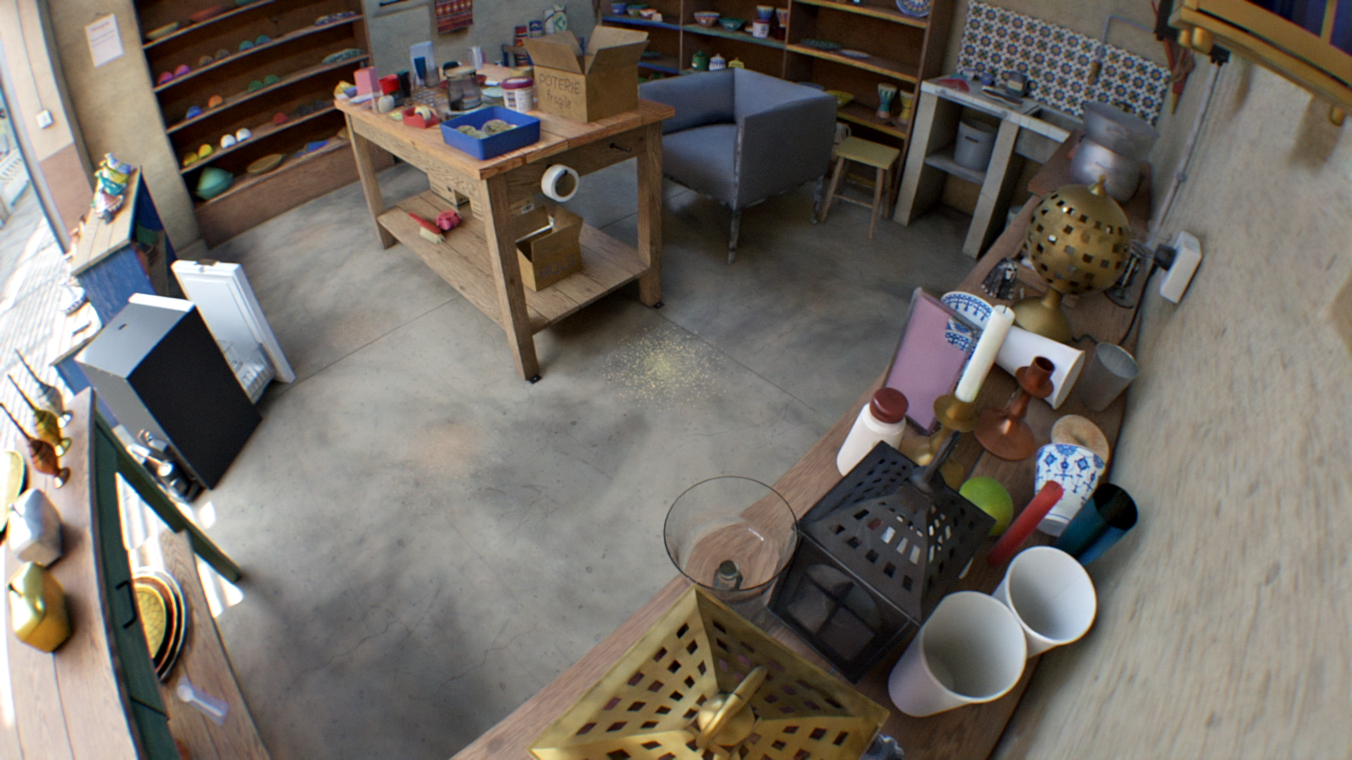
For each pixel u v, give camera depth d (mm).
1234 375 315
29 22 1185
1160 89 1912
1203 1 119
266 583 1295
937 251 2759
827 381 2008
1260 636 138
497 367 2032
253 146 2930
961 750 355
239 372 1830
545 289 2069
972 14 2452
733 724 179
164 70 2188
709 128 2605
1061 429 600
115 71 1928
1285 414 208
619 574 1432
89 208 2009
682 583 491
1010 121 2222
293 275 2523
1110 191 1185
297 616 1237
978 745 356
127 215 1618
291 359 2036
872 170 3299
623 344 2143
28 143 1540
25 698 319
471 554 1453
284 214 3088
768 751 193
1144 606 283
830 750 215
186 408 1387
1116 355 642
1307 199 245
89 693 379
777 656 261
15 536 431
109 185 1697
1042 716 322
